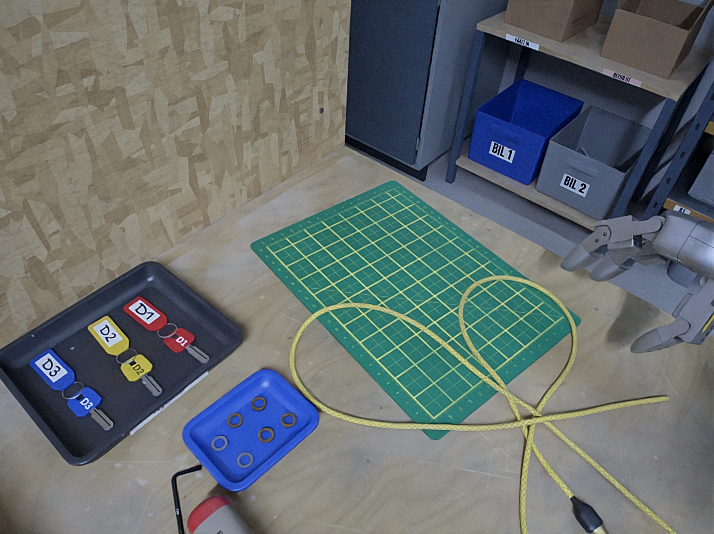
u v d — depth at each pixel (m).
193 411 0.446
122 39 0.423
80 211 0.472
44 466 0.402
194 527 0.353
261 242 0.596
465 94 1.939
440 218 0.647
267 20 0.533
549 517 0.400
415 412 0.456
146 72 0.456
